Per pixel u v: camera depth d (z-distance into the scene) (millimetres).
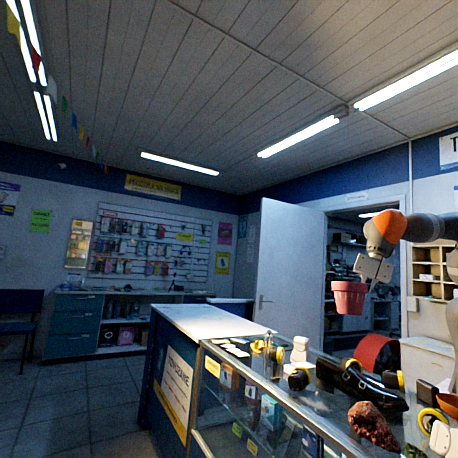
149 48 1741
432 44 1553
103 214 3988
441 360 1859
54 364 3258
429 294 2276
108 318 3710
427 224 1132
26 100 2501
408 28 1463
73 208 3812
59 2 1489
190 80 2022
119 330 3800
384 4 1345
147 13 1494
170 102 2333
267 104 2249
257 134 2788
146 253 4257
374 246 1099
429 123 2331
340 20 1441
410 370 2007
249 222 4885
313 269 3216
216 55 1753
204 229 4795
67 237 3743
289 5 1381
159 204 4455
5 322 3339
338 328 5928
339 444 710
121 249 3984
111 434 2099
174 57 1801
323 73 1837
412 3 1335
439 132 2408
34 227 3561
